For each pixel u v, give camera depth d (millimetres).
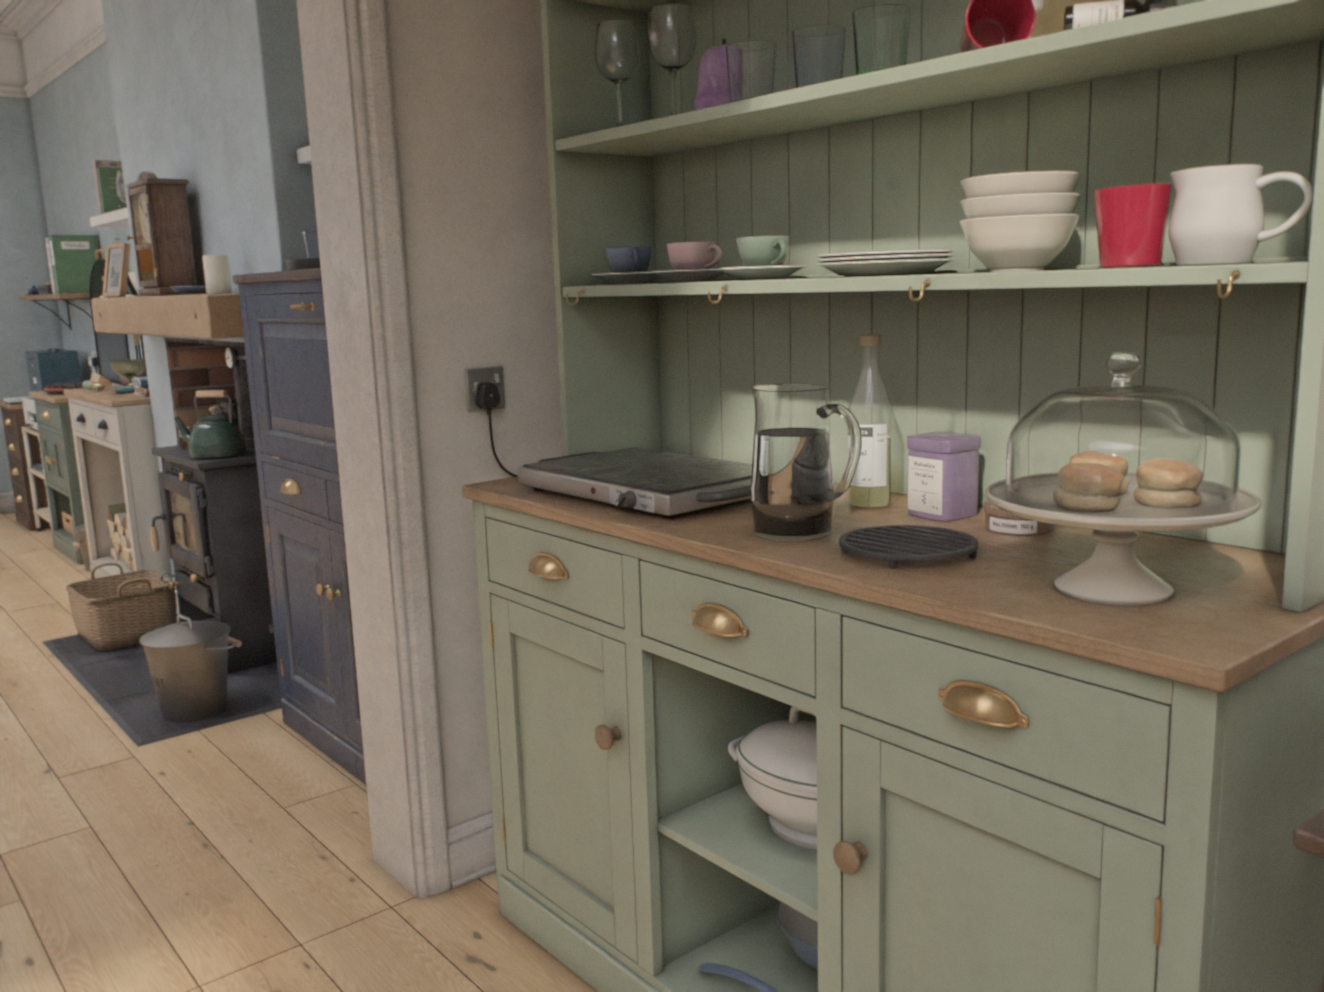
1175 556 1393
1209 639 1081
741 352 2087
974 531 1562
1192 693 1043
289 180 3079
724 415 2150
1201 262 1234
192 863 2460
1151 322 1471
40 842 2583
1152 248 1286
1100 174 1496
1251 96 1338
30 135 6489
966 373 1709
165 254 3495
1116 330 1510
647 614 1696
